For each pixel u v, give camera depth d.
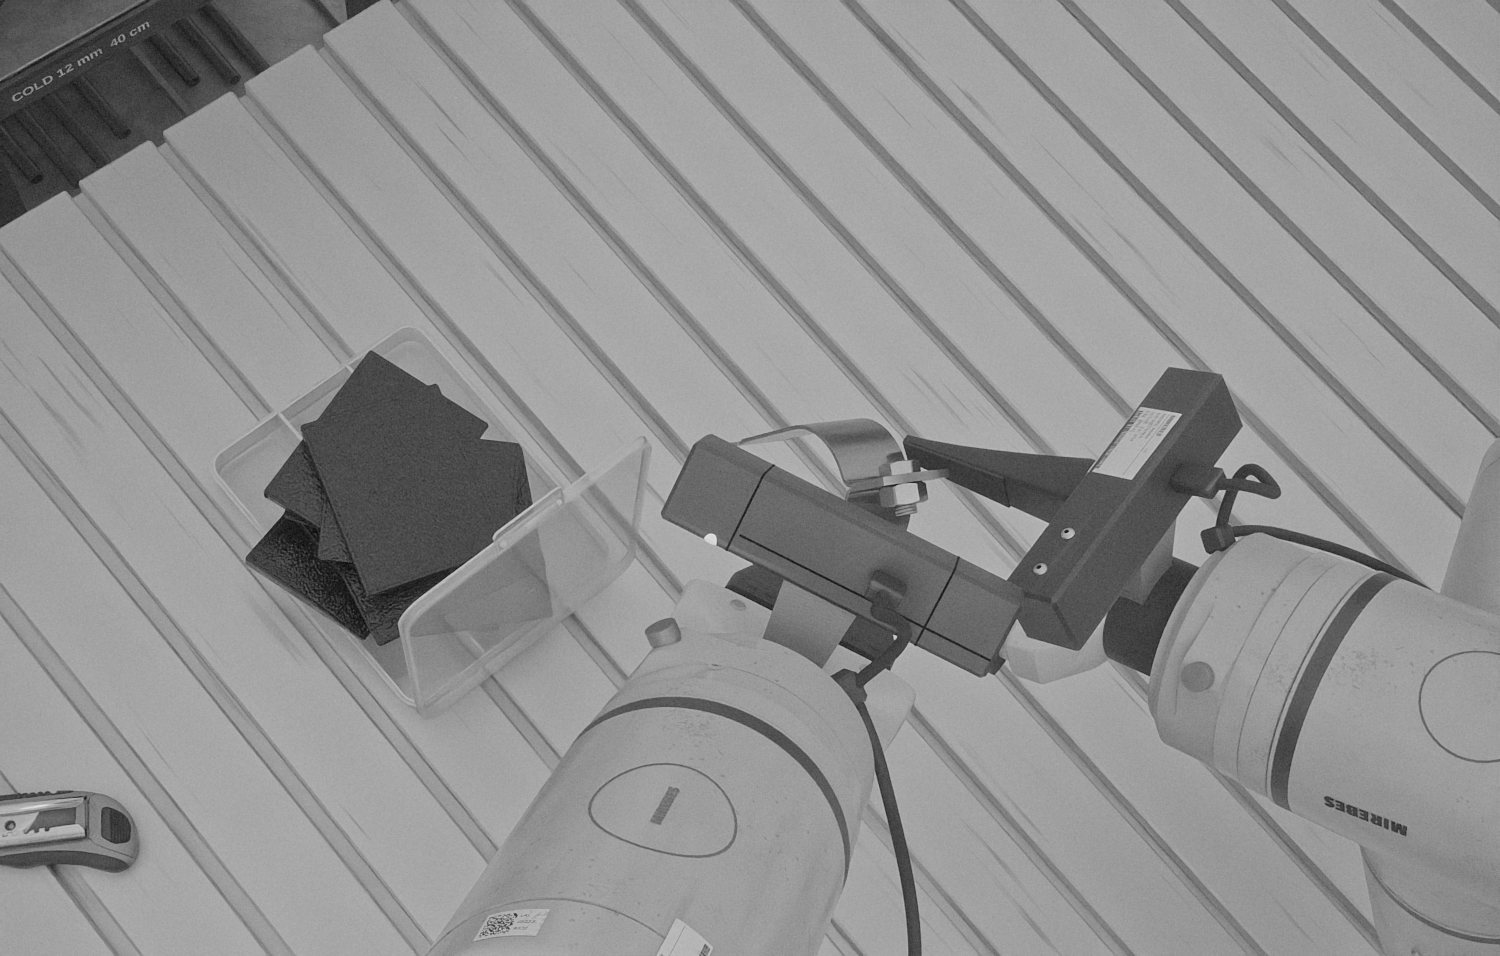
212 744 1.054
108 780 1.042
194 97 1.672
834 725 0.640
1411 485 1.191
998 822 1.090
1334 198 1.255
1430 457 1.199
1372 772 0.708
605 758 0.588
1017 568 0.734
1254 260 1.233
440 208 1.180
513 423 1.138
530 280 1.184
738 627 0.712
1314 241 1.244
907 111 1.242
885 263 1.202
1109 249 1.224
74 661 1.061
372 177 1.182
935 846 1.080
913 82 1.249
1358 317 1.227
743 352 1.171
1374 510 1.182
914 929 0.661
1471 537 0.874
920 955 0.659
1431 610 0.725
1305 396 1.204
